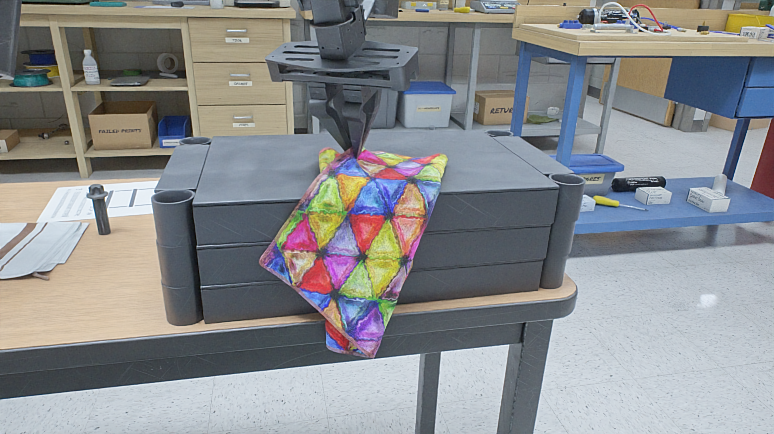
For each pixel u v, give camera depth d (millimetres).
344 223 538
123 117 3046
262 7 3120
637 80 4878
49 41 3297
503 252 617
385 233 541
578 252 2409
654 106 4707
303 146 701
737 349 1795
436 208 574
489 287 635
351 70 500
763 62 2056
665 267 2305
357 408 1496
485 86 3973
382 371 1640
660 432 1450
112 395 1513
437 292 621
